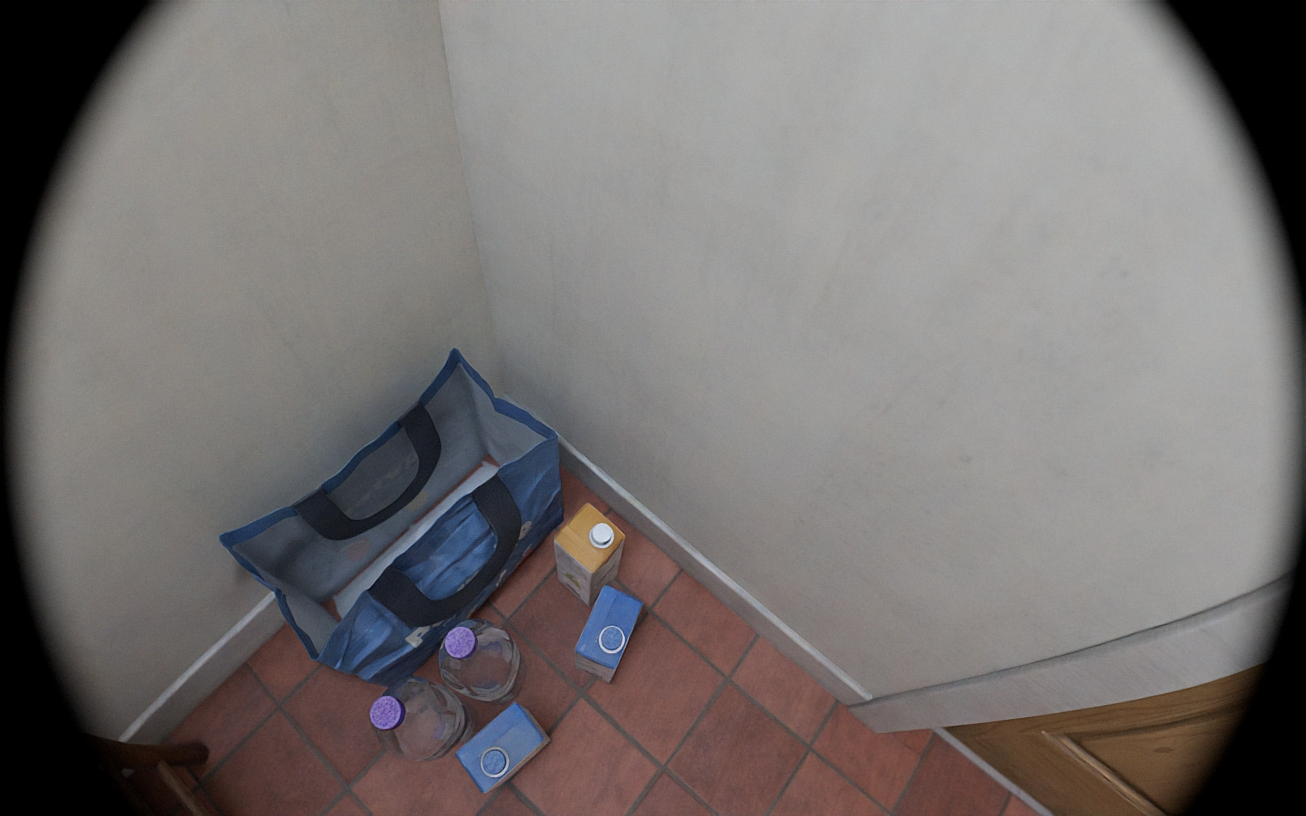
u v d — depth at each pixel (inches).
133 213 14.66
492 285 30.55
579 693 34.34
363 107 19.00
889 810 32.76
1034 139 10.29
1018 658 21.21
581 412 33.86
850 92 12.13
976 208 11.97
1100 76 8.81
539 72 17.88
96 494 18.56
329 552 32.83
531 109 19.33
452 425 35.25
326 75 17.16
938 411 16.36
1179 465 12.21
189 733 29.84
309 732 31.09
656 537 38.07
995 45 9.67
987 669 23.14
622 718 33.86
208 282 18.13
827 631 31.15
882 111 11.95
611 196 19.65
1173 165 8.84
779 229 15.94
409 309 27.46
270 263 19.77
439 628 30.82
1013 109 10.20
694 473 29.28
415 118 21.06
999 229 11.92
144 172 14.26
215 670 30.22
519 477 29.77
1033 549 17.18
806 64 12.34
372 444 27.82
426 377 31.89
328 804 29.45
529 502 31.79
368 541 35.81
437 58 20.11
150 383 18.31
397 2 17.43
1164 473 12.61
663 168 17.26
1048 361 13.07
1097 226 10.48
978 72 10.18
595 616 29.63
